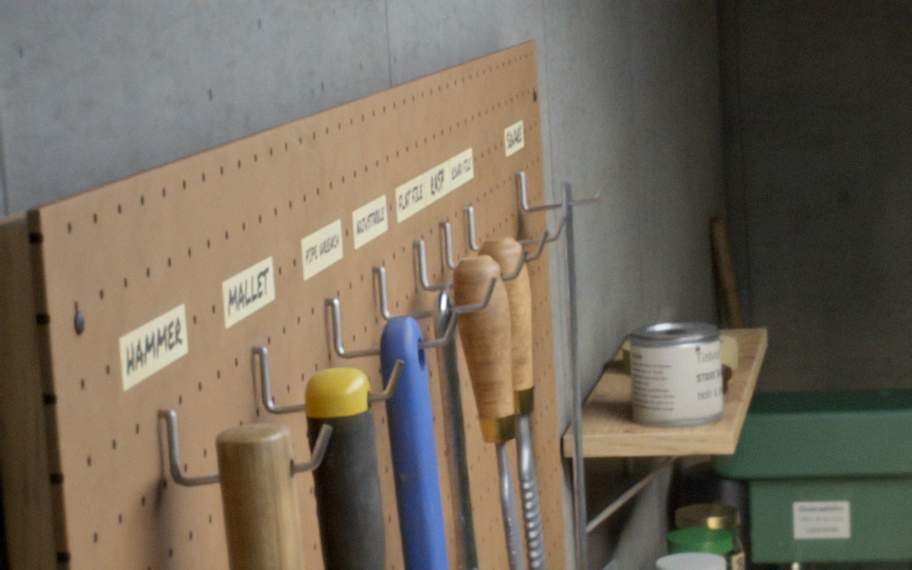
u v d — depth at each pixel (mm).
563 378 2014
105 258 807
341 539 969
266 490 840
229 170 957
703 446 1955
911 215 3790
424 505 1097
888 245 3803
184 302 892
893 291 3812
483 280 1286
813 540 2668
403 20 1425
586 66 2229
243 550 842
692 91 3312
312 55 1204
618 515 2343
